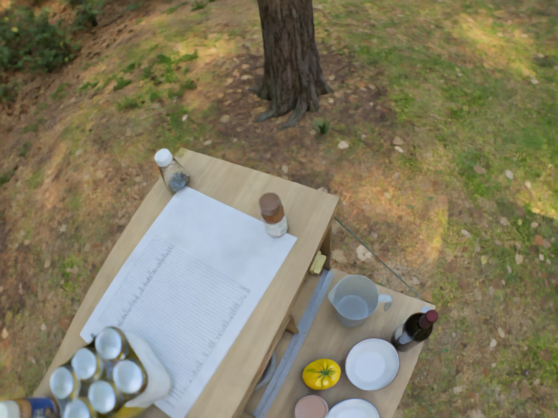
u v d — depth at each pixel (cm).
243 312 60.5
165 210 73.8
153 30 354.6
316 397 74.6
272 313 59.9
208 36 318.5
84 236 210.2
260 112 244.2
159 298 63.6
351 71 257.9
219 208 72.2
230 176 76.2
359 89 245.2
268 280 63.0
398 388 83.3
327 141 222.4
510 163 196.8
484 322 150.3
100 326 61.7
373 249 181.0
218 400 52.8
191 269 66.0
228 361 56.3
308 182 207.8
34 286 195.1
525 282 155.7
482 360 140.5
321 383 81.8
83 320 62.8
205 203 73.3
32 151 274.5
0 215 235.1
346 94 243.9
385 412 80.3
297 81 222.5
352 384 86.2
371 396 83.5
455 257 171.6
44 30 386.4
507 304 152.1
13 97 337.0
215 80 272.5
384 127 223.1
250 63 278.7
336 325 95.5
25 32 423.1
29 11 440.8
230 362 56.2
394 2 326.8
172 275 65.8
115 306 63.7
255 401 87.0
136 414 49.2
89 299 65.1
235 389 53.6
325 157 215.8
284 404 85.7
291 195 71.6
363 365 88.2
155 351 58.3
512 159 198.1
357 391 84.9
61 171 248.5
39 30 395.1
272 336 57.8
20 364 166.9
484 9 312.1
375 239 183.8
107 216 215.8
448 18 302.9
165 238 70.3
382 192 197.8
